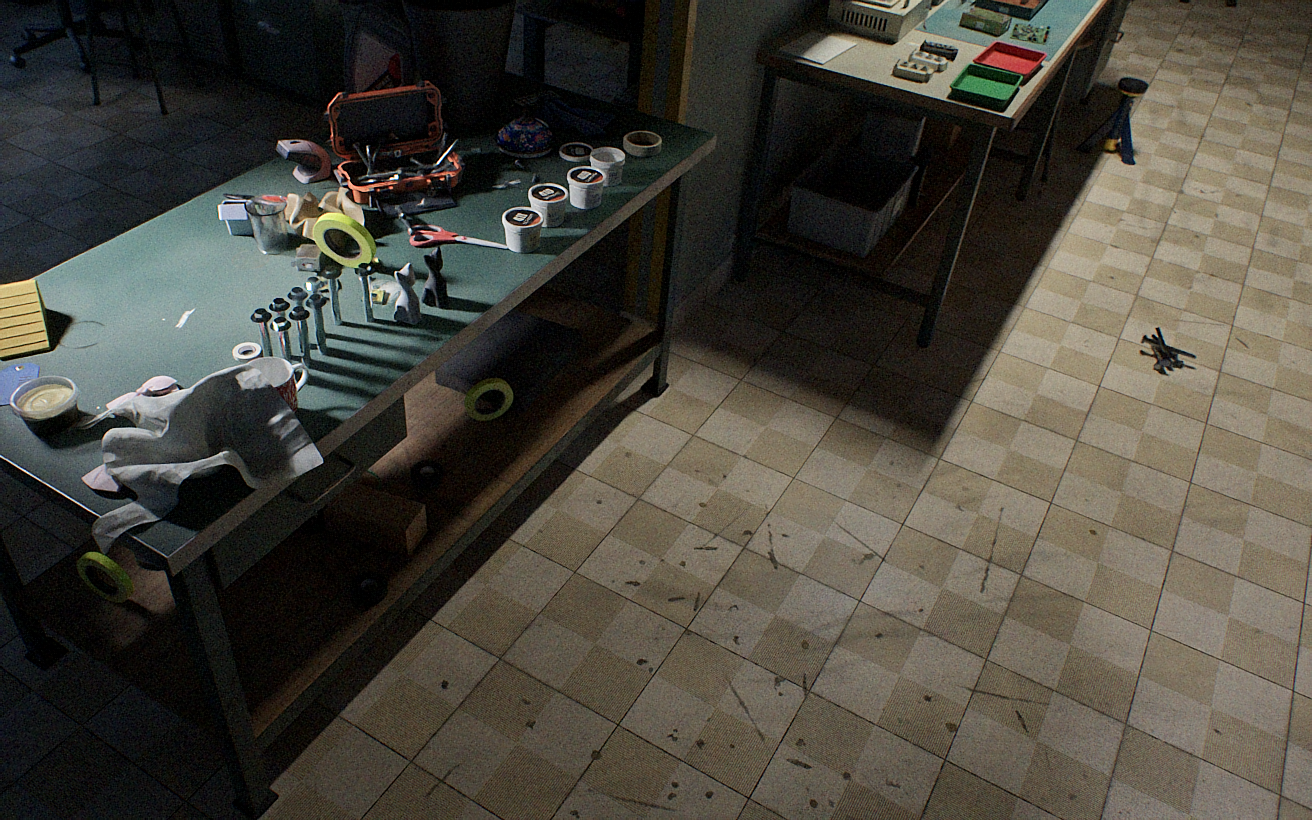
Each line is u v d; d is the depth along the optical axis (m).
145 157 4.078
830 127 3.978
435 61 2.470
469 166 2.439
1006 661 2.410
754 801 2.113
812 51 3.077
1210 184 4.332
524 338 2.869
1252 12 6.052
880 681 2.351
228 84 4.632
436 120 2.377
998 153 4.089
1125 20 5.842
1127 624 2.512
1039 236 3.932
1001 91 2.925
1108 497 2.850
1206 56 5.470
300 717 2.212
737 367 3.220
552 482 2.793
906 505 2.789
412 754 2.158
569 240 2.206
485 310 1.995
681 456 2.896
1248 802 2.163
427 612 2.440
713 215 3.271
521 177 2.410
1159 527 2.770
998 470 2.913
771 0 3.034
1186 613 2.547
